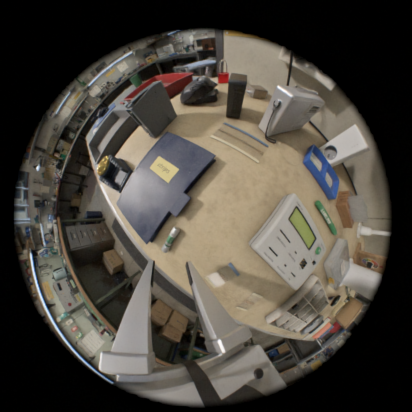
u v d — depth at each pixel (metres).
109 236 1.091
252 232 0.141
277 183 0.131
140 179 0.148
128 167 0.161
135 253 1.101
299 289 0.121
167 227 0.161
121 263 1.101
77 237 0.585
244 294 0.145
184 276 0.160
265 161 0.133
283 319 0.117
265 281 0.139
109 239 1.057
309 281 0.111
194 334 0.702
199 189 0.151
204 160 0.132
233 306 0.149
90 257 0.772
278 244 0.104
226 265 0.149
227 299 0.150
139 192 0.149
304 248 0.097
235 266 0.147
